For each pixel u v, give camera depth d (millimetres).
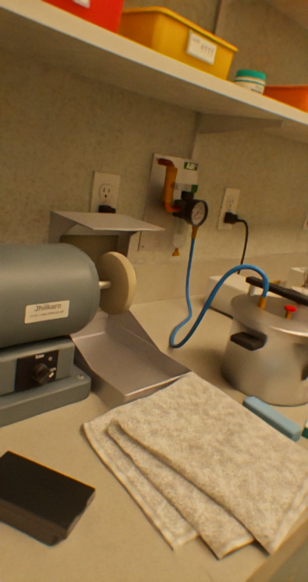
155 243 1043
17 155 742
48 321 548
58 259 562
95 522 435
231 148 1126
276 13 1071
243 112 850
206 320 1030
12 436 531
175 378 664
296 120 840
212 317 1058
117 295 670
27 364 556
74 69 714
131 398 604
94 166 854
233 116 937
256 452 531
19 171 753
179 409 586
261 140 1203
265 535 435
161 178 984
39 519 401
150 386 627
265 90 990
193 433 542
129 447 519
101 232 764
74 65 674
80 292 569
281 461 524
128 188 932
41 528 402
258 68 1093
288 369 688
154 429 540
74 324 586
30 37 538
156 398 589
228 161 1135
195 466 492
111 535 424
